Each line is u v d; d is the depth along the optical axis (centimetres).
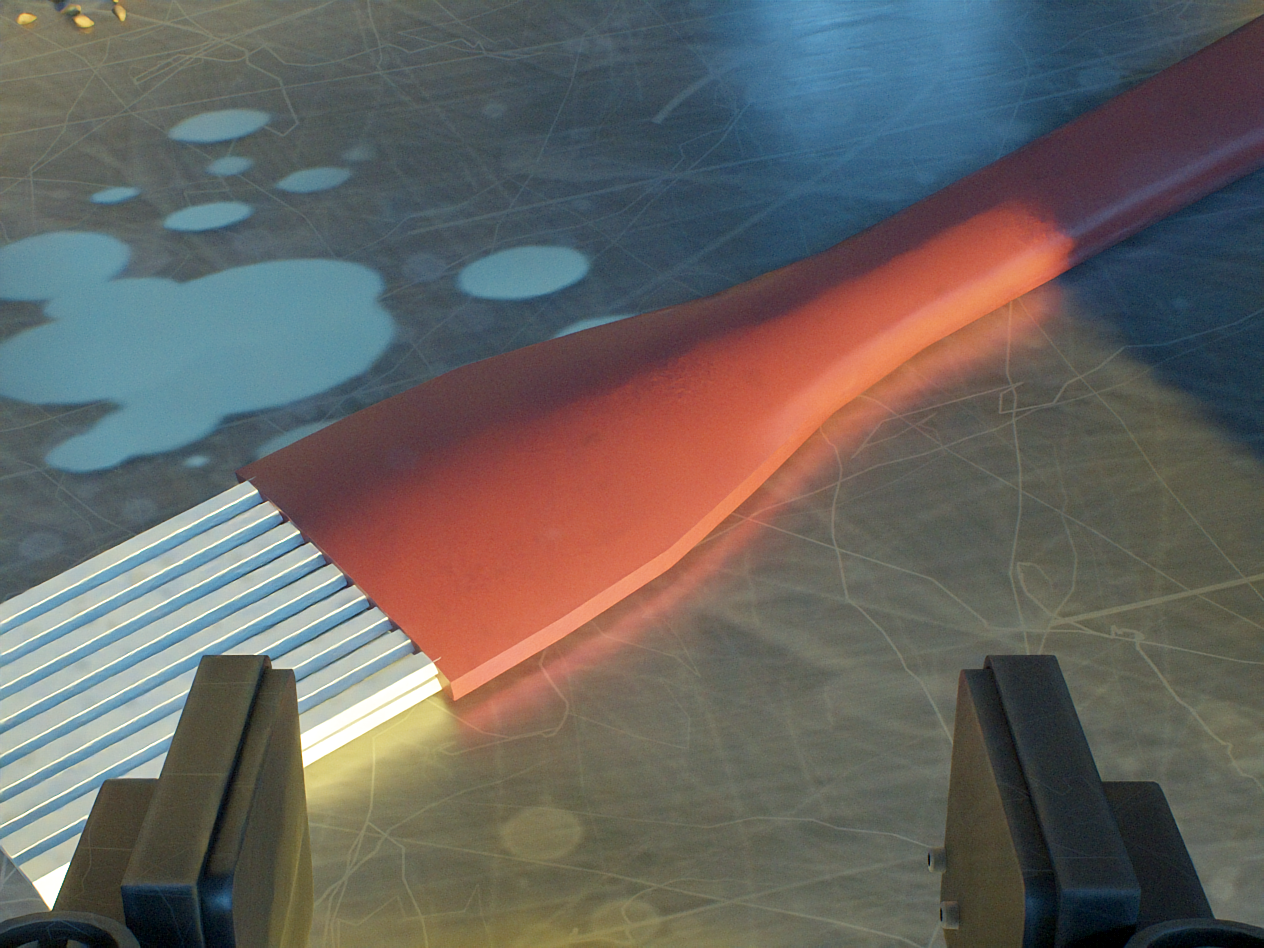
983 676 19.5
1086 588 27.1
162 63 33.5
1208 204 30.4
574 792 26.1
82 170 32.4
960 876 19.8
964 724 19.6
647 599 27.5
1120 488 27.9
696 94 32.3
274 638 26.6
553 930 25.1
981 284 28.8
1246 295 29.4
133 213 31.8
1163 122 29.9
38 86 33.5
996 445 28.4
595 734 26.5
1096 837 16.9
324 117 32.6
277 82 33.1
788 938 24.8
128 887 16.7
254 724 19.0
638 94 32.4
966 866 19.5
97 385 30.0
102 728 26.0
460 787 26.2
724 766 26.1
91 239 31.6
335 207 31.6
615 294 30.3
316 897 25.6
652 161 31.6
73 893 18.0
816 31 32.8
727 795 25.9
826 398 28.1
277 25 33.8
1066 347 29.2
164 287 30.9
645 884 25.3
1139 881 17.7
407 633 26.4
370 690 26.1
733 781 26.0
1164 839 18.3
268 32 33.7
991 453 28.3
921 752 26.0
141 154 32.5
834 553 27.7
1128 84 31.7
